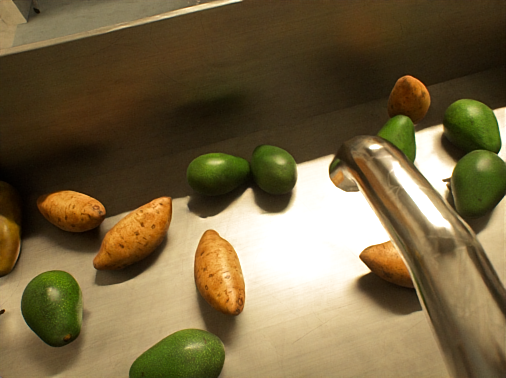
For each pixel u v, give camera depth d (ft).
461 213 1.285
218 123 1.619
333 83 1.610
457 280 0.321
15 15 7.334
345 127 1.684
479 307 0.312
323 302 1.207
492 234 1.289
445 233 0.336
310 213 1.422
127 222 1.291
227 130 1.670
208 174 1.378
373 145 0.433
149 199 1.551
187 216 1.476
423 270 0.340
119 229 1.283
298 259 1.310
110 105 1.391
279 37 1.350
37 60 1.181
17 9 7.260
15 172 1.533
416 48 1.575
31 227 1.528
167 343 1.014
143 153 1.643
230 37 1.296
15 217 1.454
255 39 1.330
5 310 1.314
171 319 1.227
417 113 1.391
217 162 1.394
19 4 7.357
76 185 1.646
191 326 1.206
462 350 0.315
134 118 1.471
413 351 1.090
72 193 1.400
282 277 1.275
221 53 1.339
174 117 1.523
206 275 1.143
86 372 1.154
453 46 1.626
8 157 1.461
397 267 1.097
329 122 1.715
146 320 1.234
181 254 1.374
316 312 1.189
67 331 1.118
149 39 1.222
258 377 1.092
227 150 1.676
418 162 1.516
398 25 1.452
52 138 1.442
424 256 0.340
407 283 1.109
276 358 1.118
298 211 1.434
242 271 1.305
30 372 1.175
